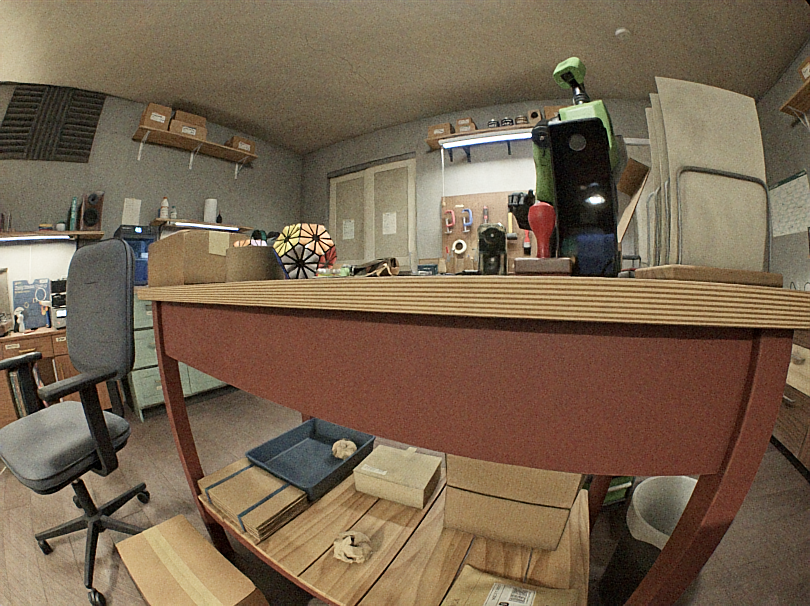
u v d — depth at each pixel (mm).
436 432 257
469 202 2389
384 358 276
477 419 238
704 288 119
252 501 574
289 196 3161
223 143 2302
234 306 389
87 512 445
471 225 2402
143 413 1437
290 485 660
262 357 366
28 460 251
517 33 1259
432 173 2539
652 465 167
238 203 2575
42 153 813
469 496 545
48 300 1032
